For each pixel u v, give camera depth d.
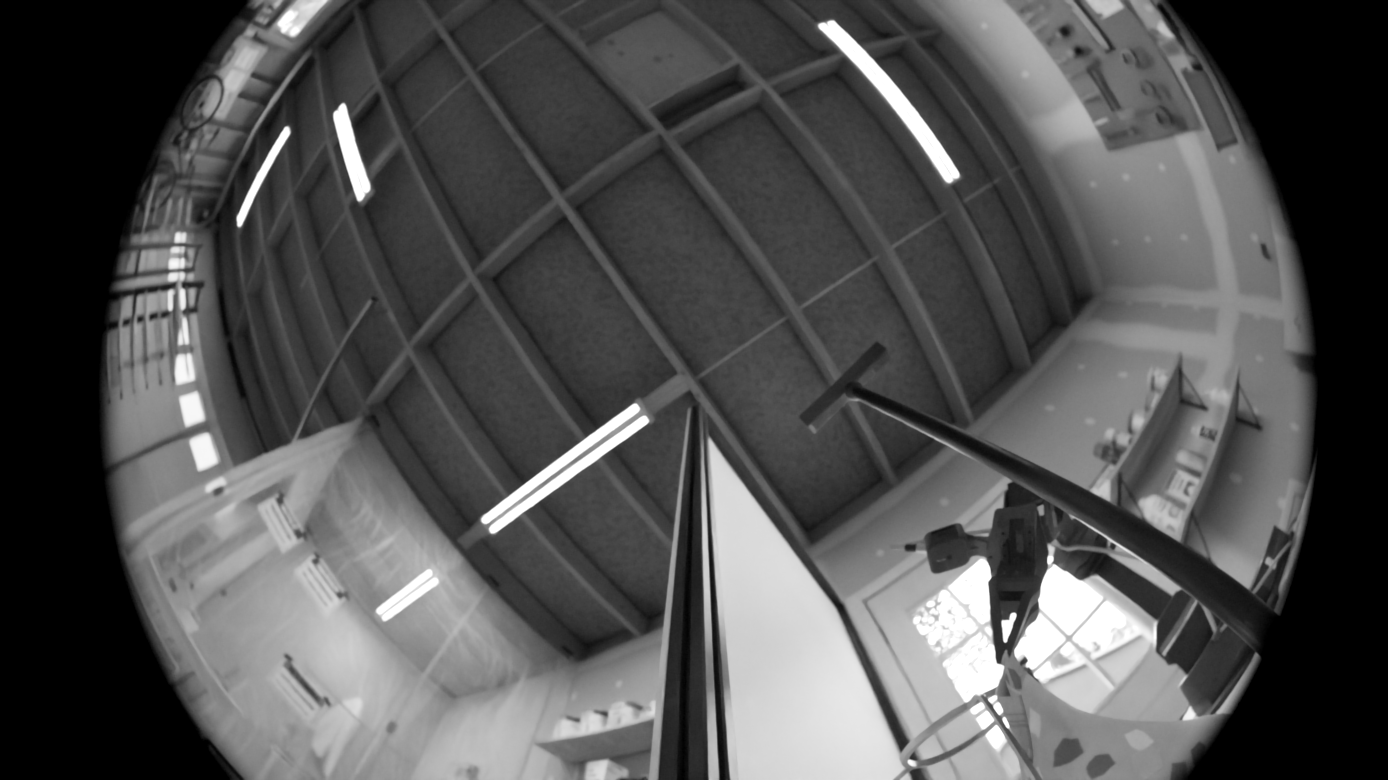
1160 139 0.499
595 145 1.708
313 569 0.910
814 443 2.059
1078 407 1.281
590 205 1.779
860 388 0.486
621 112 1.670
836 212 1.815
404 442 1.966
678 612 0.250
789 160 1.754
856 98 1.665
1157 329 1.016
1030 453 1.358
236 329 1.561
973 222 1.693
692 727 0.146
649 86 1.602
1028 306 1.926
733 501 0.727
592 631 2.302
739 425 2.028
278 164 1.411
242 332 1.674
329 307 1.695
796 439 2.052
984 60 1.293
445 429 1.992
